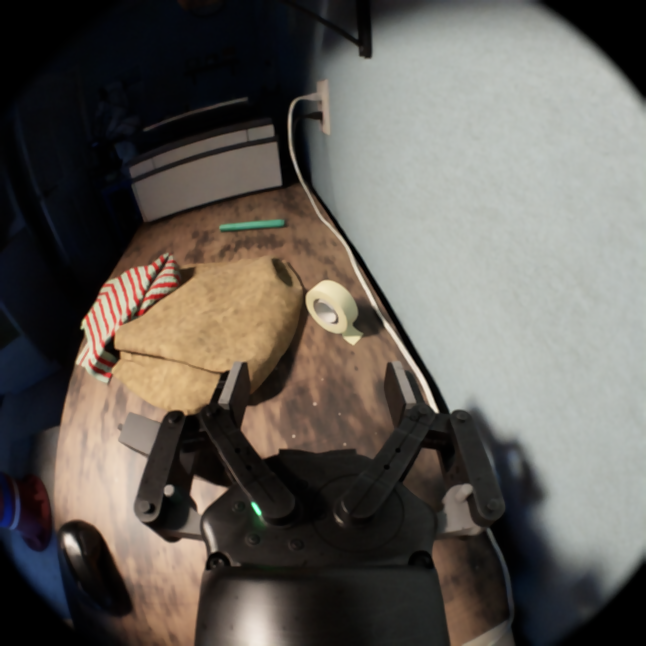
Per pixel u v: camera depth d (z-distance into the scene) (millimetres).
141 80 1178
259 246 442
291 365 286
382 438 230
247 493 76
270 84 940
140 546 152
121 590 112
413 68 146
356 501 75
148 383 263
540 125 79
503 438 175
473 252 177
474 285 187
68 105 875
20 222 1227
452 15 73
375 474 87
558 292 110
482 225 159
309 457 100
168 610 112
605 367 83
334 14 197
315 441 232
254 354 262
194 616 113
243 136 492
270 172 578
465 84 111
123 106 887
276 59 663
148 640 78
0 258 632
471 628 96
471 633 92
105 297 353
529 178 104
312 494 85
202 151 488
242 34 1175
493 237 152
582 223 81
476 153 136
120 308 336
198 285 333
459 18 71
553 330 118
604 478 74
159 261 355
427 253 243
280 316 298
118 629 73
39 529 211
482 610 107
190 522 75
